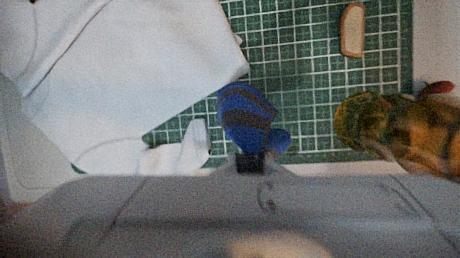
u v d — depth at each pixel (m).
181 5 0.397
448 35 0.364
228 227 0.095
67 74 0.440
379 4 0.368
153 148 0.420
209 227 0.095
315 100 0.395
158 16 0.394
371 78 0.381
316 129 0.400
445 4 0.360
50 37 0.431
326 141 0.400
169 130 0.431
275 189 0.114
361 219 0.093
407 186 0.113
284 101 0.401
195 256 0.069
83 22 0.411
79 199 0.112
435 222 0.090
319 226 0.094
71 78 0.440
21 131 0.472
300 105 0.398
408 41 0.369
